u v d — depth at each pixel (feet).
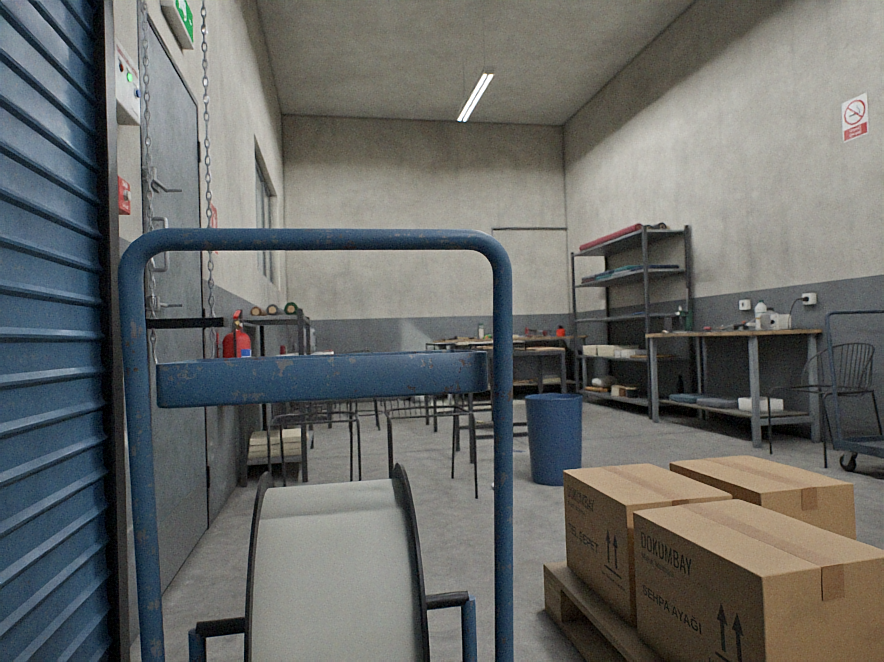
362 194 27.340
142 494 1.997
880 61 12.522
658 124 20.933
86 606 4.142
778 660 3.270
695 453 13.442
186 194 8.299
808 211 14.517
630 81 22.754
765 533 3.923
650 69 21.337
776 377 15.729
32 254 3.513
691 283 19.303
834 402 11.524
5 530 3.093
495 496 2.278
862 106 12.964
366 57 21.665
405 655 2.308
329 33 19.898
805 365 13.342
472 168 28.391
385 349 27.402
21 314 3.397
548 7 18.762
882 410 12.719
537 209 28.992
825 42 13.877
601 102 25.189
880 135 12.573
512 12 18.983
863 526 8.197
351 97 25.163
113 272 4.463
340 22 19.237
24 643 3.312
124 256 1.930
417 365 2.266
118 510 4.416
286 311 12.346
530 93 25.365
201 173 9.336
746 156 16.600
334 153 27.129
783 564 3.402
